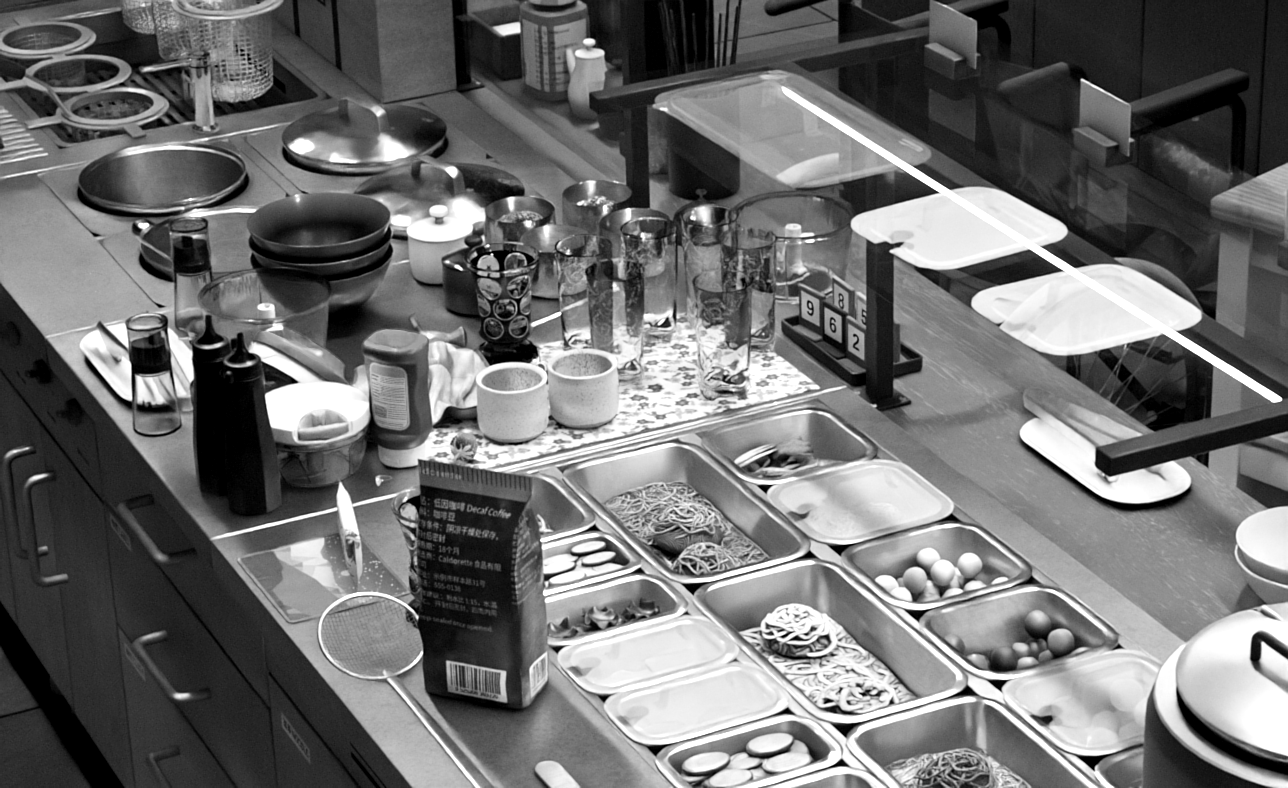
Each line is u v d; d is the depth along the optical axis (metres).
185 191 4.733
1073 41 7.009
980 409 3.940
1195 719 2.765
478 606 3.262
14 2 5.368
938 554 3.631
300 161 4.662
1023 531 3.615
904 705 3.283
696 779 3.194
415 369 3.739
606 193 4.409
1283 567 3.501
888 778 3.162
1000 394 3.976
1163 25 6.687
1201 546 3.614
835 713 3.338
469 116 4.828
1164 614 3.481
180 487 3.769
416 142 4.662
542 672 3.321
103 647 4.460
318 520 3.686
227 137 4.778
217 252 4.506
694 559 3.590
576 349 3.907
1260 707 2.718
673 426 3.876
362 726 3.284
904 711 3.272
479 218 4.411
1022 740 3.235
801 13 7.853
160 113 4.858
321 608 3.499
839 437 3.864
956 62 3.605
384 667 3.384
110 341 4.056
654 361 4.039
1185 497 3.720
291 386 3.795
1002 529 3.621
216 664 3.941
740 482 3.733
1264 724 2.701
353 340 4.123
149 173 4.716
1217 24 6.515
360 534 3.653
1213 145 6.617
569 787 3.152
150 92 4.928
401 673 3.368
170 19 5.022
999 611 3.482
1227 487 3.739
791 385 3.966
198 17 4.833
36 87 4.973
